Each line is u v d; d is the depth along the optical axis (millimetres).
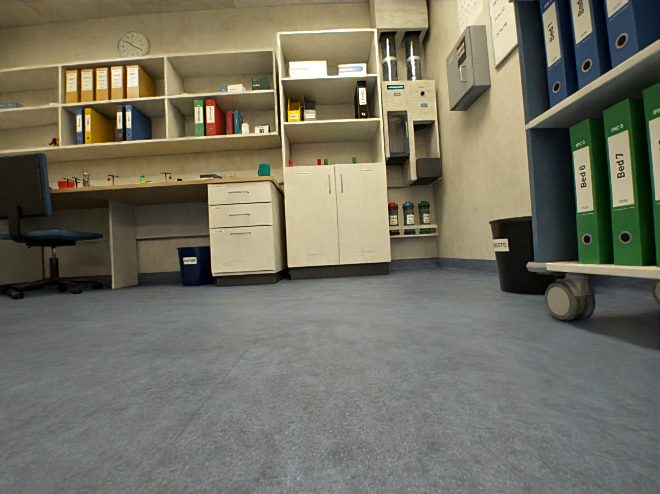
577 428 299
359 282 1841
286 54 2498
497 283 1441
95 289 2298
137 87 2382
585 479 232
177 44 2681
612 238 596
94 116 2407
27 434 336
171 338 750
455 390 403
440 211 2564
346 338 678
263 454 293
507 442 288
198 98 2404
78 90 2386
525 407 348
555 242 735
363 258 2227
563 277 713
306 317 922
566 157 738
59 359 612
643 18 488
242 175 2630
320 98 2562
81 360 602
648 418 303
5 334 860
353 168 2233
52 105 2348
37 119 2524
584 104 611
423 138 2659
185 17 2685
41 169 1852
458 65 1825
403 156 2406
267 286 1893
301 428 335
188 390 446
